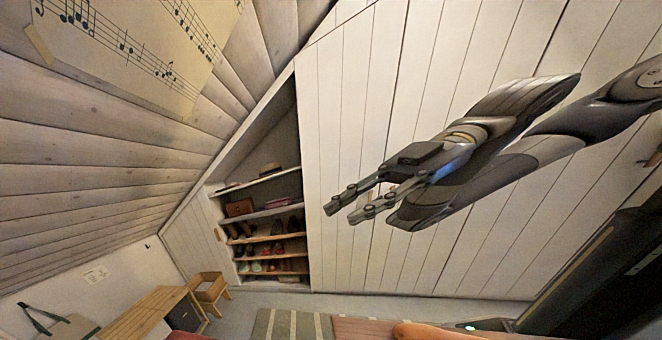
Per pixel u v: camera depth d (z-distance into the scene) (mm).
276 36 627
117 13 326
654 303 472
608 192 668
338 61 730
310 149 947
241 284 1993
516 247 864
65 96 383
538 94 220
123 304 1564
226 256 1756
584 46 531
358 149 872
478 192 398
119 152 617
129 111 510
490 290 1020
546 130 338
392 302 1267
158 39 403
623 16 488
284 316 1436
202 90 620
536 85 222
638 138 584
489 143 274
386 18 629
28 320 1038
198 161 1087
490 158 297
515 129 254
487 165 388
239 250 1846
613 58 525
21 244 696
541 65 573
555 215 754
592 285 511
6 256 699
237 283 1957
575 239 773
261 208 1694
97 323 1367
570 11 510
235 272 1854
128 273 1626
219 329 1525
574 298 546
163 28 391
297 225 1349
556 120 330
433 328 286
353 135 848
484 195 401
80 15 300
